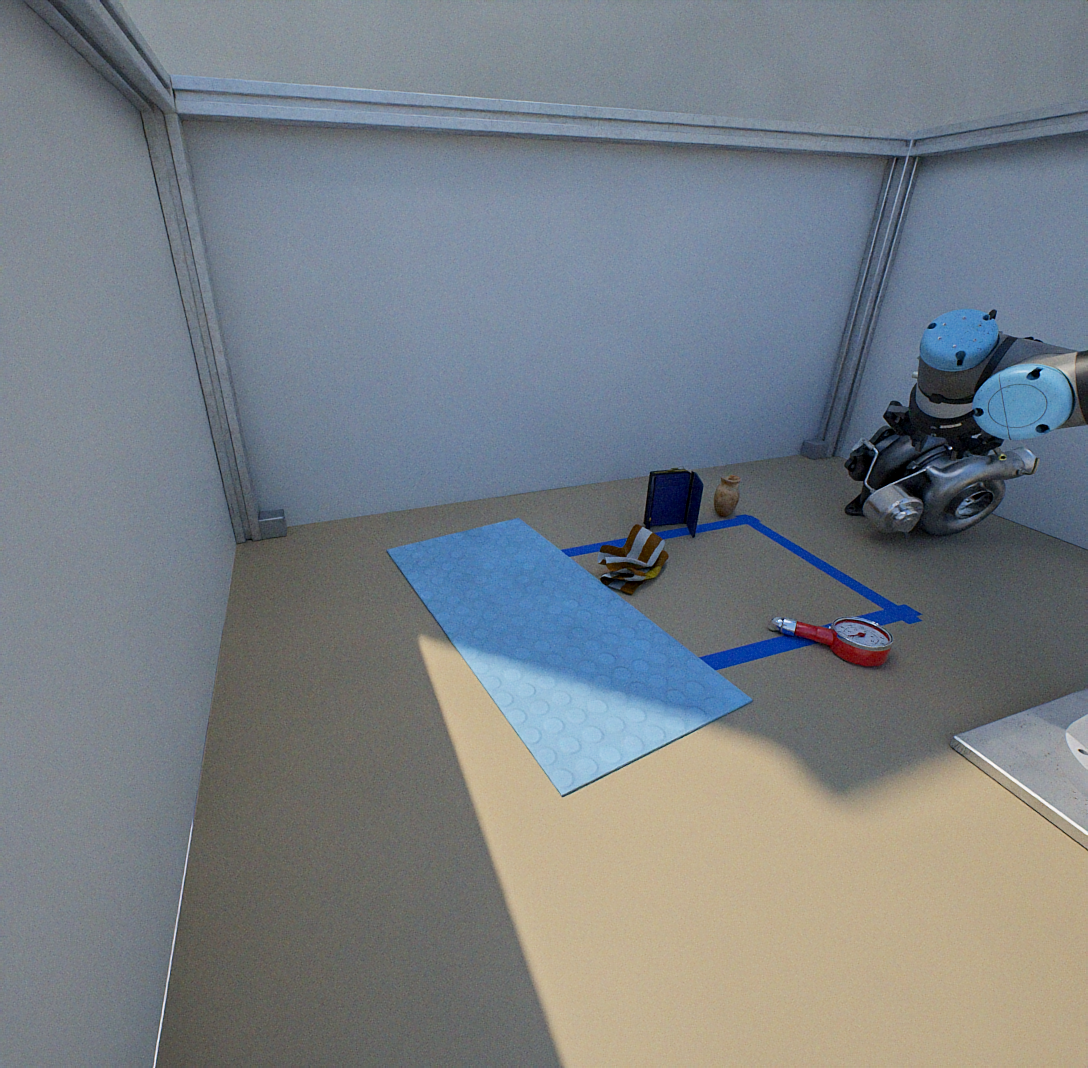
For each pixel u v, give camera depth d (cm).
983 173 95.8
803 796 49.8
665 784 50.9
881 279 113.3
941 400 63.4
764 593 78.7
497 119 80.3
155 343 58.6
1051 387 45.3
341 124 74.6
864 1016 35.6
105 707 34.0
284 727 57.1
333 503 99.0
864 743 55.0
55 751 27.6
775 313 112.6
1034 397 46.2
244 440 89.3
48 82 39.4
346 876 43.6
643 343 105.8
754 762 53.1
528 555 87.9
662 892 42.5
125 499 42.8
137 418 48.7
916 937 39.6
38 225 34.4
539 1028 35.1
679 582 81.3
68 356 36.0
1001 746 52.9
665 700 59.9
